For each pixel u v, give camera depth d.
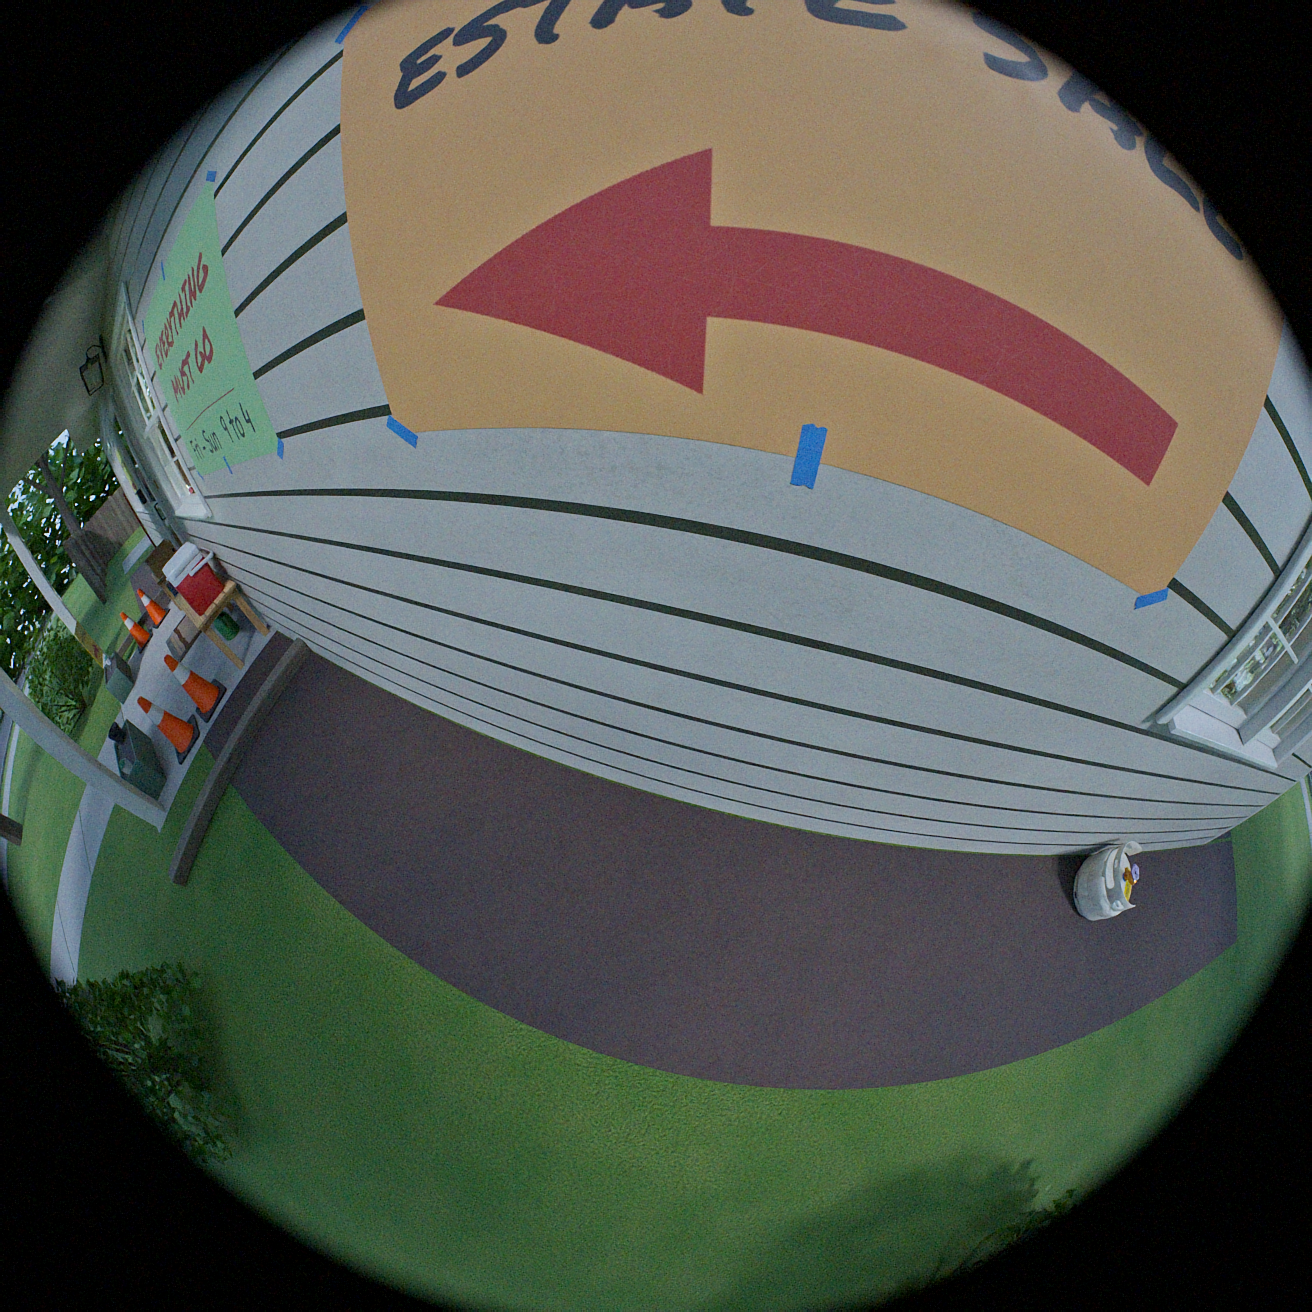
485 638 0.809
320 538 0.728
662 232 0.214
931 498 0.323
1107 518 0.231
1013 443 0.243
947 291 0.177
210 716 1.288
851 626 0.486
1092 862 0.784
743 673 0.632
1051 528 0.278
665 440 0.376
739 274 0.230
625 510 0.459
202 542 1.252
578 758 1.226
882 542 0.382
